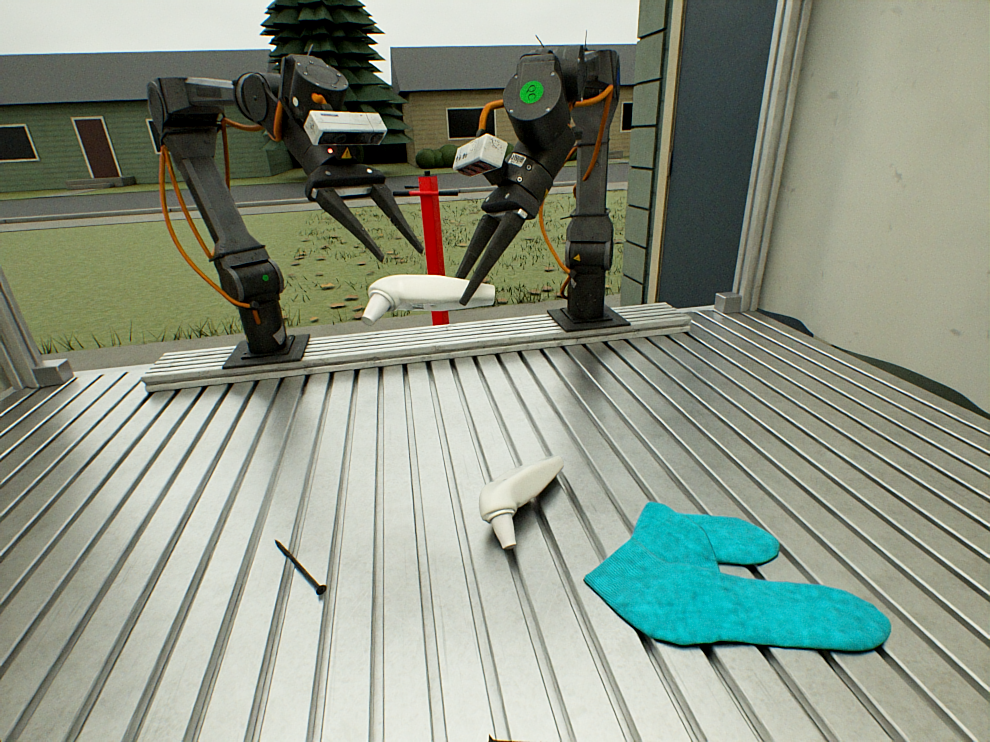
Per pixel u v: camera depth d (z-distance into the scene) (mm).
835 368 847
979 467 594
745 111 1670
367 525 548
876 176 820
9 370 887
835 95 902
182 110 767
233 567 501
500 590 463
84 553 532
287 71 593
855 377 814
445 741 360
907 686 369
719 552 484
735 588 441
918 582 455
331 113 565
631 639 413
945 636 403
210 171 846
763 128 986
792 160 1002
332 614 461
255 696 383
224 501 595
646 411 762
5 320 854
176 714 372
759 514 538
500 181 559
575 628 424
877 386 784
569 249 951
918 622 415
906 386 780
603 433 708
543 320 1036
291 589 473
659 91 2127
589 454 651
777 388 791
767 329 1019
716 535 504
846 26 861
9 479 660
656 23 2074
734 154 1748
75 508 594
